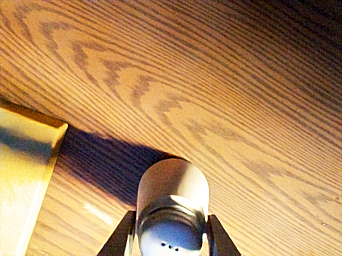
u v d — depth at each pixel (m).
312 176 0.373
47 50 0.359
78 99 0.365
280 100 0.362
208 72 0.360
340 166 0.371
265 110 0.364
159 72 0.360
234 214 0.380
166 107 0.365
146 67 0.360
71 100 0.365
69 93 0.364
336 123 0.365
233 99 0.363
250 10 0.351
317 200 0.376
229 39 0.355
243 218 0.380
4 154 0.343
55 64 0.361
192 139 0.369
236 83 0.361
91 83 0.363
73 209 0.382
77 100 0.365
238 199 0.377
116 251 0.245
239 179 0.374
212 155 0.371
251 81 0.360
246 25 0.353
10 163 0.344
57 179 0.377
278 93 0.361
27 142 0.341
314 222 0.380
